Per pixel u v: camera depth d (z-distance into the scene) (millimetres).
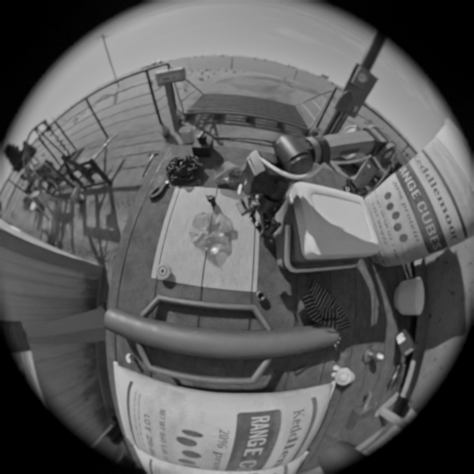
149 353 315
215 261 441
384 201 382
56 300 539
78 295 829
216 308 375
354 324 384
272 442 118
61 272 645
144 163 1858
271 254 463
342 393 265
